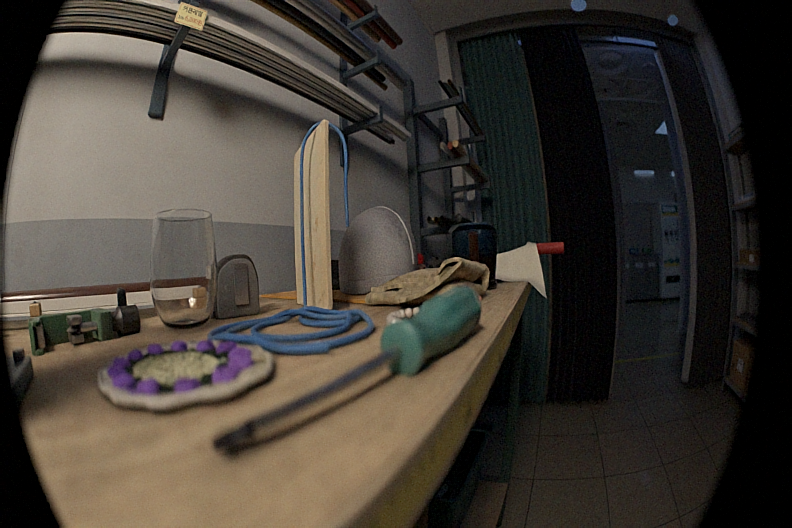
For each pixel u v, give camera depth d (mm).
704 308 997
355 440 90
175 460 63
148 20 297
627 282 4670
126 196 403
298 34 823
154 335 224
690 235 1191
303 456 80
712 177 859
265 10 689
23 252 148
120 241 395
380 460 78
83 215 307
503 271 736
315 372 158
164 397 91
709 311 947
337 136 1011
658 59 1124
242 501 56
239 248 673
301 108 855
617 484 822
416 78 1664
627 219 4928
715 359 855
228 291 343
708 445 455
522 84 1897
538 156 1909
